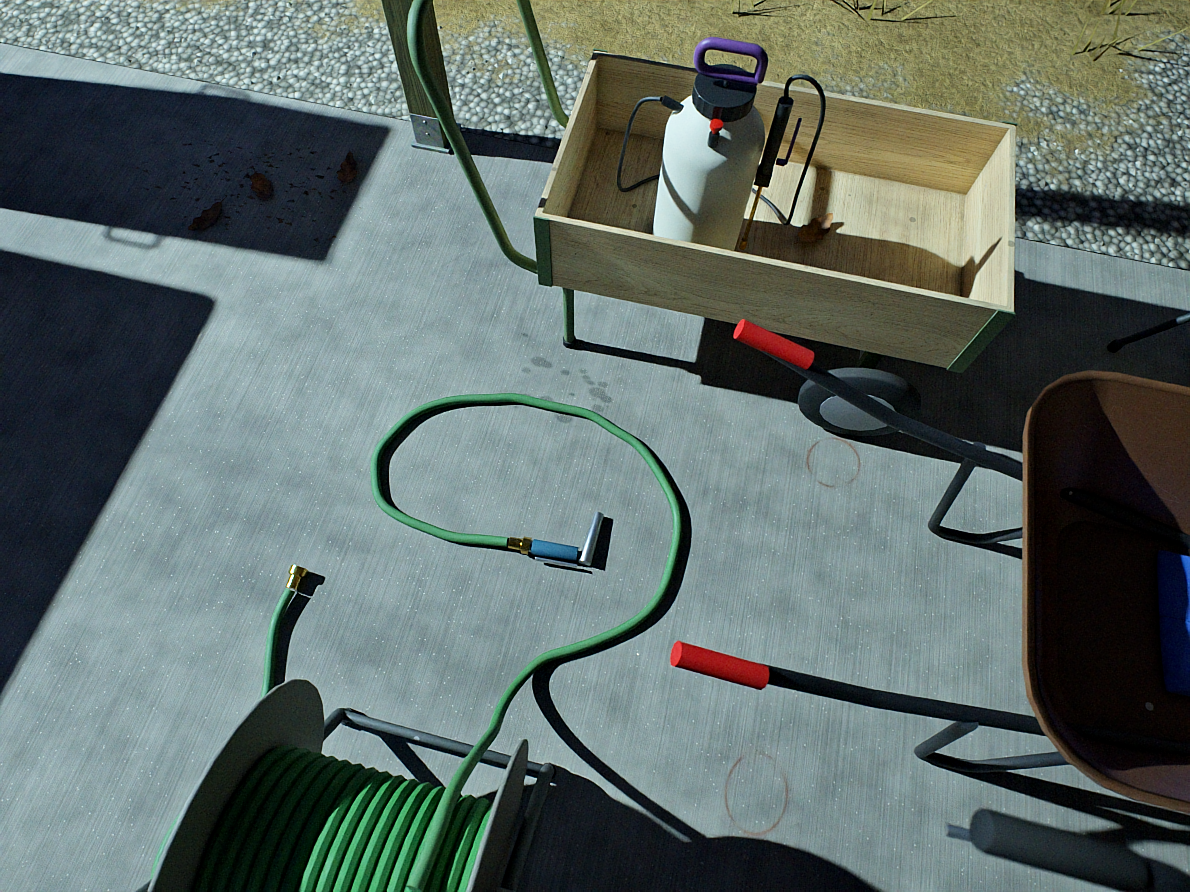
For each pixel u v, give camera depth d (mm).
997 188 1474
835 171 1675
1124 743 1102
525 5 1471
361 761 1420
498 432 1714
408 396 1751
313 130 2105
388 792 1010
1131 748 1104
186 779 1405
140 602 1544
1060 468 1222
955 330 1374
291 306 1855
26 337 1811
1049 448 1177
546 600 1552
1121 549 1262
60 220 1963
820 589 1566
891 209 1630
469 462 1682
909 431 1257
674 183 1358
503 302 1865
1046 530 1253
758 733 1447
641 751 1431
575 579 1571
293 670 1489
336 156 2065
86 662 1493
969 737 1447
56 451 1685
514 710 1461
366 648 1508
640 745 1436
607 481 1665
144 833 1367
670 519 1629
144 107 2138
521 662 1499
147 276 1890
